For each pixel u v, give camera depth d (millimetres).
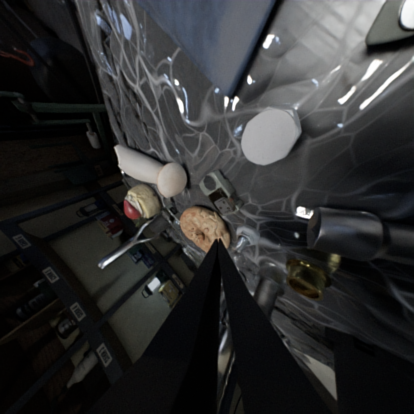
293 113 66
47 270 915
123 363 1018
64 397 1042
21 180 1375
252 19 80
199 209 184
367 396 130
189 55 107
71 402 1043
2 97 1496
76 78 1462
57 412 1020
